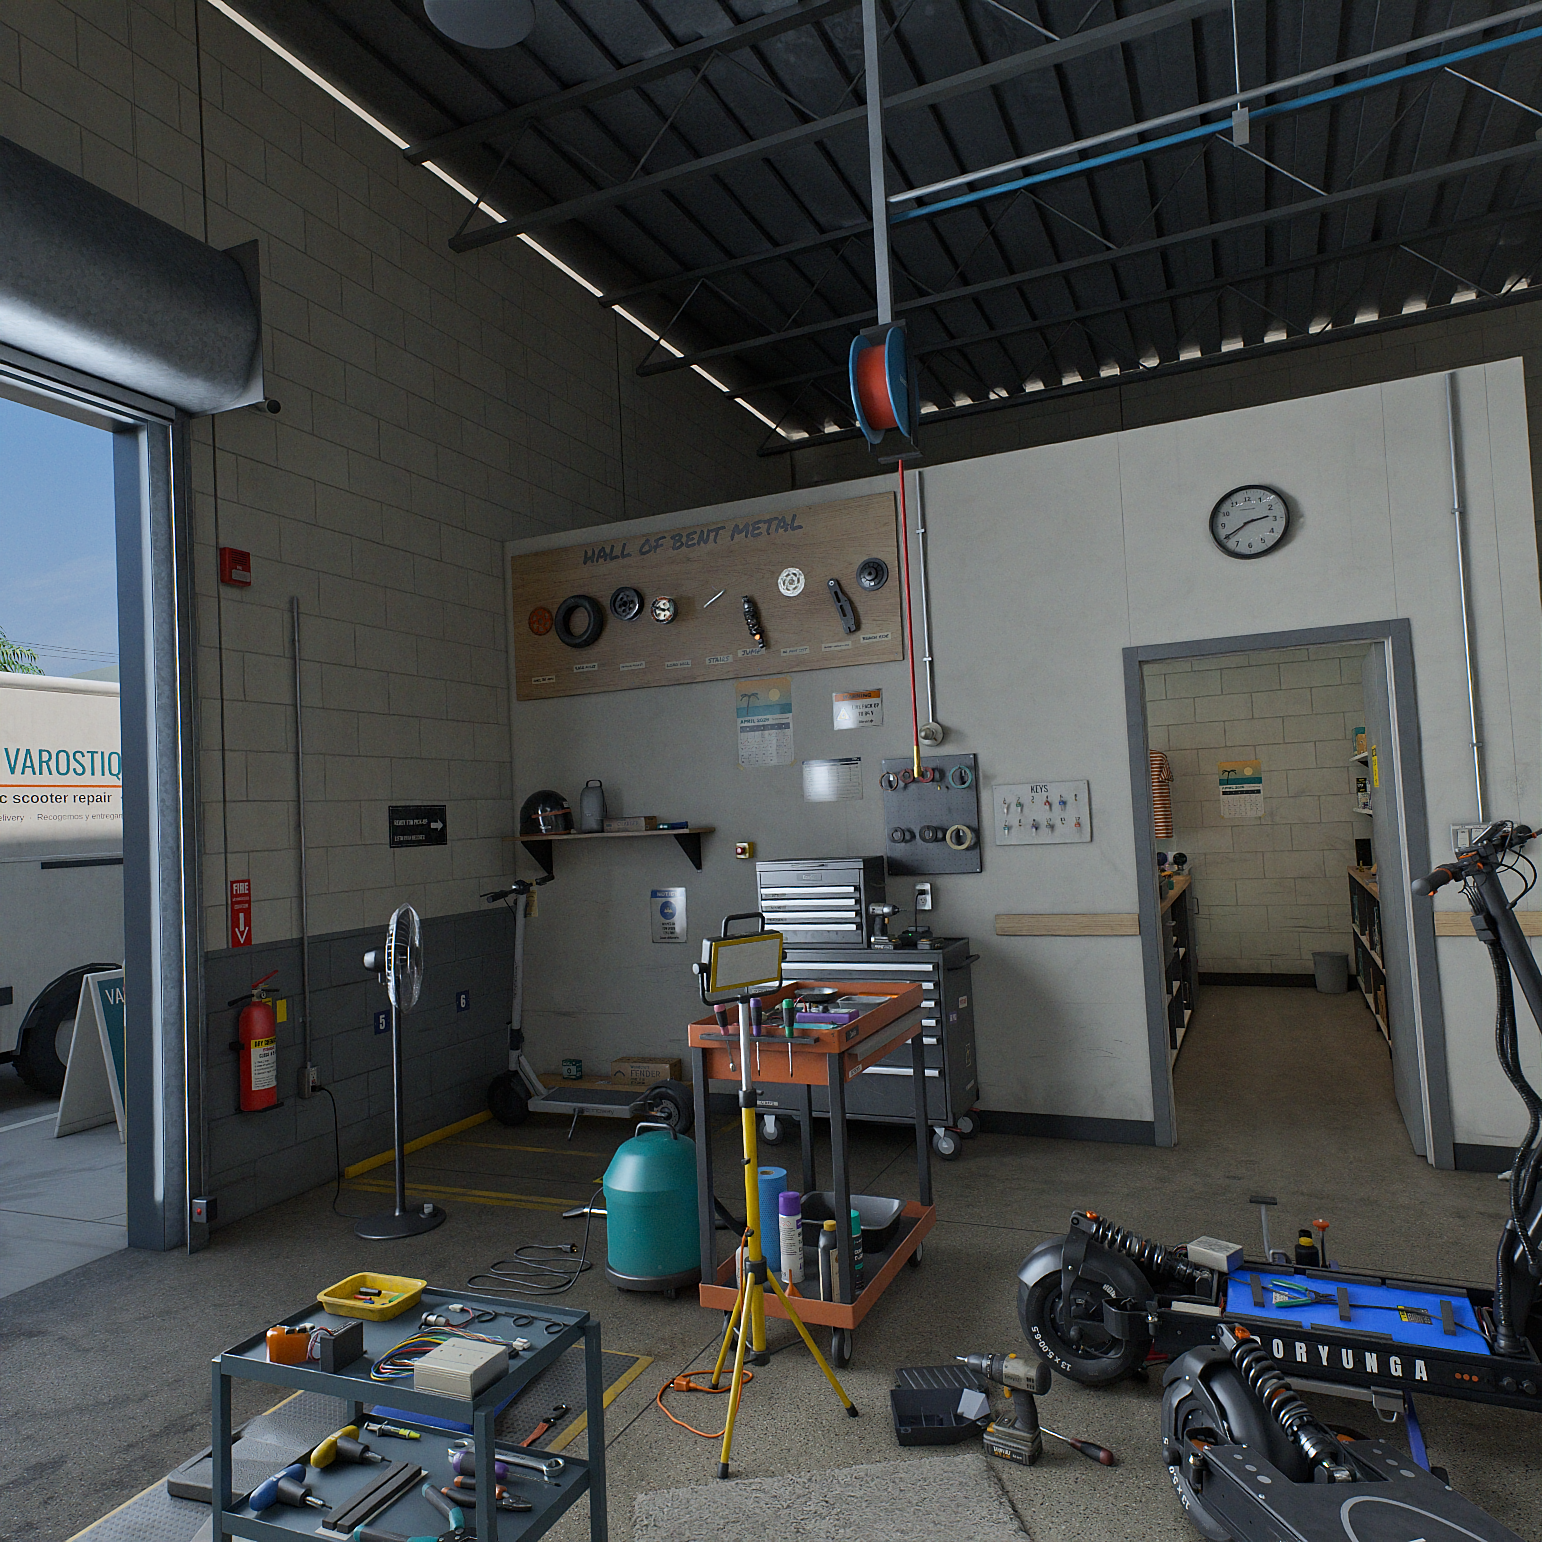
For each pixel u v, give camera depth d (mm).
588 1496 2457
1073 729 4895
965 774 5065
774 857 5463
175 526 4171
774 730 5479
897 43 5069
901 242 6880
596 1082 5680
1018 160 3404
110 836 6994
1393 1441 2534
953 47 5116
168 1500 2523
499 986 5900
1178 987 6577
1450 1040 4298
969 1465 2468
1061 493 4942
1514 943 2452
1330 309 8184
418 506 5572
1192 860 8719
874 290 7484
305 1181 4673
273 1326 1830
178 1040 4176
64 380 3797
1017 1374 2505
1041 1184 4296
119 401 3978
